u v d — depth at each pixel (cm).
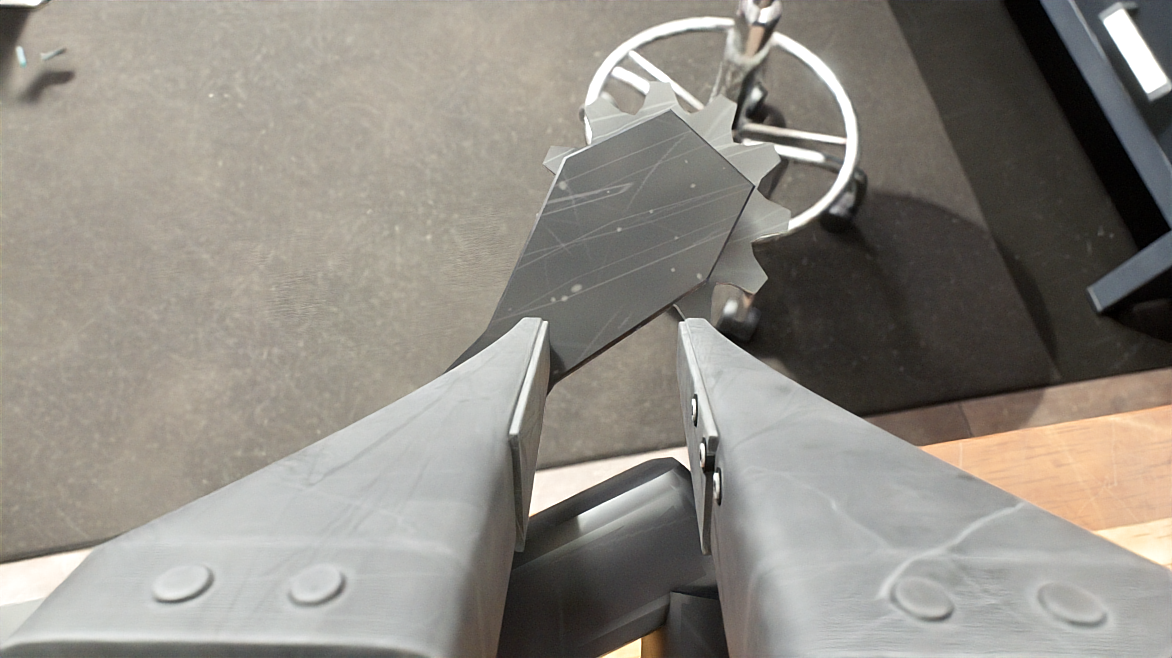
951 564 6.8
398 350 112.3
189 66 132.4
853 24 142.2
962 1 146.1
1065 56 141.3
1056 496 21.6
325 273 117.0
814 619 6.2
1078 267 122.9
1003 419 111.8
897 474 8.3
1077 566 6.7
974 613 6.2
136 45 133.8
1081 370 115.5
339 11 138.9
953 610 6.3
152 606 6.5
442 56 135.5
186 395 108.3
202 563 6.9
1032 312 119.2
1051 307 119.7
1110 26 105.3
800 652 6.0
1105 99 112.3
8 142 124.5
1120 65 109.2
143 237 118.4
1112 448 22.3
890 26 142.3
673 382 111.8
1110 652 5.9
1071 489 21.7
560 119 130.8
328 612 6.4
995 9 145.5
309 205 121.9
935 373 113.9
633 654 19.5
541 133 129.4
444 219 121.8
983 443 22.2
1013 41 142.4
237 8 138.2
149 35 134.8
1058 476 21.9
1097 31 112.2
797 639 6.1
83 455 104.3
